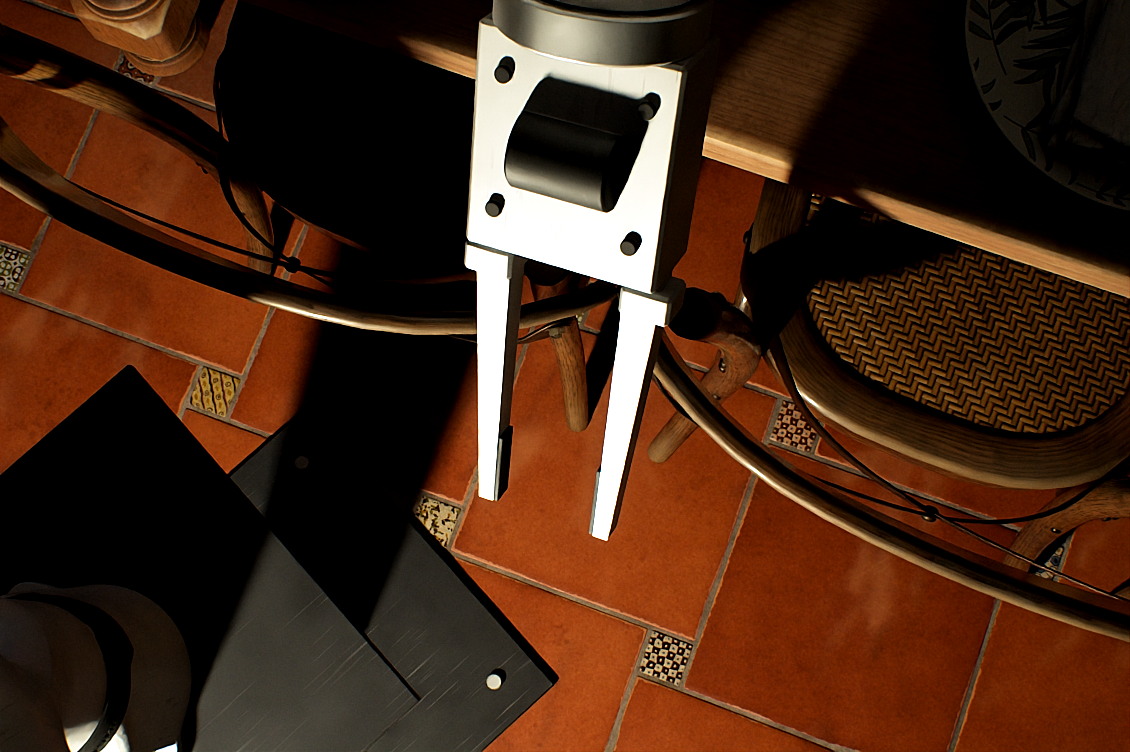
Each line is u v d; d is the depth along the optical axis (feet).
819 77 3.512
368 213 4.565
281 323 6.072
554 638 5.778
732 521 5.831
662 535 5.833
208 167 4.648
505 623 5.798
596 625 5.780
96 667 3.060
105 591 3.549
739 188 6.087
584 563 5.827
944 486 5.818
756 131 3.494
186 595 3.604
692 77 1.533
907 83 3.498
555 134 1.581
